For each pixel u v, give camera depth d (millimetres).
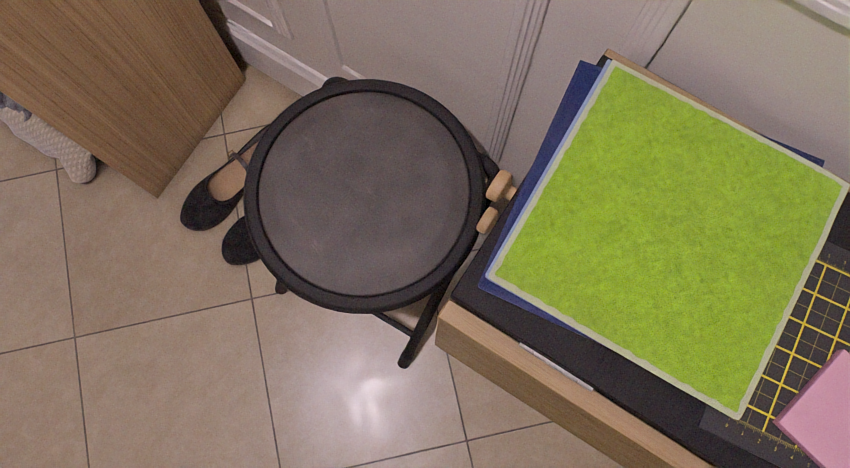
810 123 574
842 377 514
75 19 895
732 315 531
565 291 539
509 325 540
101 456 1241
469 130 1044
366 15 893
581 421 651
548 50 722
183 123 1273
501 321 540
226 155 1316
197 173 1352
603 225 550
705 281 538
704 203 551
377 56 996
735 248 543
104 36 961
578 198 555
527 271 543
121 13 965
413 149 881
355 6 888
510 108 885
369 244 857
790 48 512
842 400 510
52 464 1239
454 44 822
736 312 531
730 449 517
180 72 1173
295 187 874
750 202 551
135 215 1336
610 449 759
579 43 678
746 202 551
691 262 541
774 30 505
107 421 1254
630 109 570
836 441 504
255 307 1294
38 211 1341
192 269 1311
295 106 900
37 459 1241
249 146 1339
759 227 546
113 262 1317
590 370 531
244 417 1251
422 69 943
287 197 872
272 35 1207
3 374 1275
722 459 516
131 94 1087
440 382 1259
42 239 1329
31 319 1296
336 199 869
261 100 1383
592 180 558
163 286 1305
